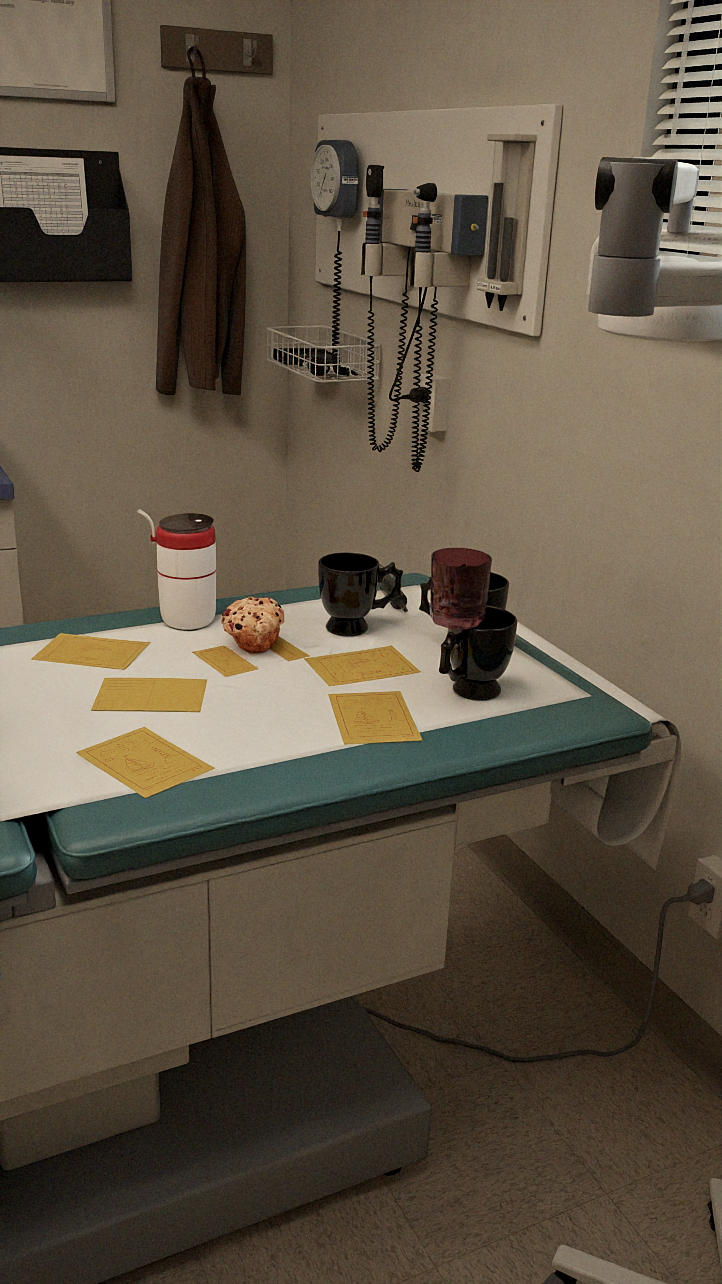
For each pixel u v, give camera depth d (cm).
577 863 224.1
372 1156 169.0
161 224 290.4
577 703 159.4
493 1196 172.8
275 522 336.9
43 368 290.9
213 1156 160.8
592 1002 213.9
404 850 148.6
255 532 335.3
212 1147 162.3
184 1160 160.0
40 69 264.2
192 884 135.6
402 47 239.0
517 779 147.5
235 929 141.0
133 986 137.3
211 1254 162.1
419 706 156.7
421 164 234.7
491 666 155.9
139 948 135.5
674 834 195.7
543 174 198.3
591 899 221.5
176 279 284.5
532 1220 169.2
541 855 235.8
